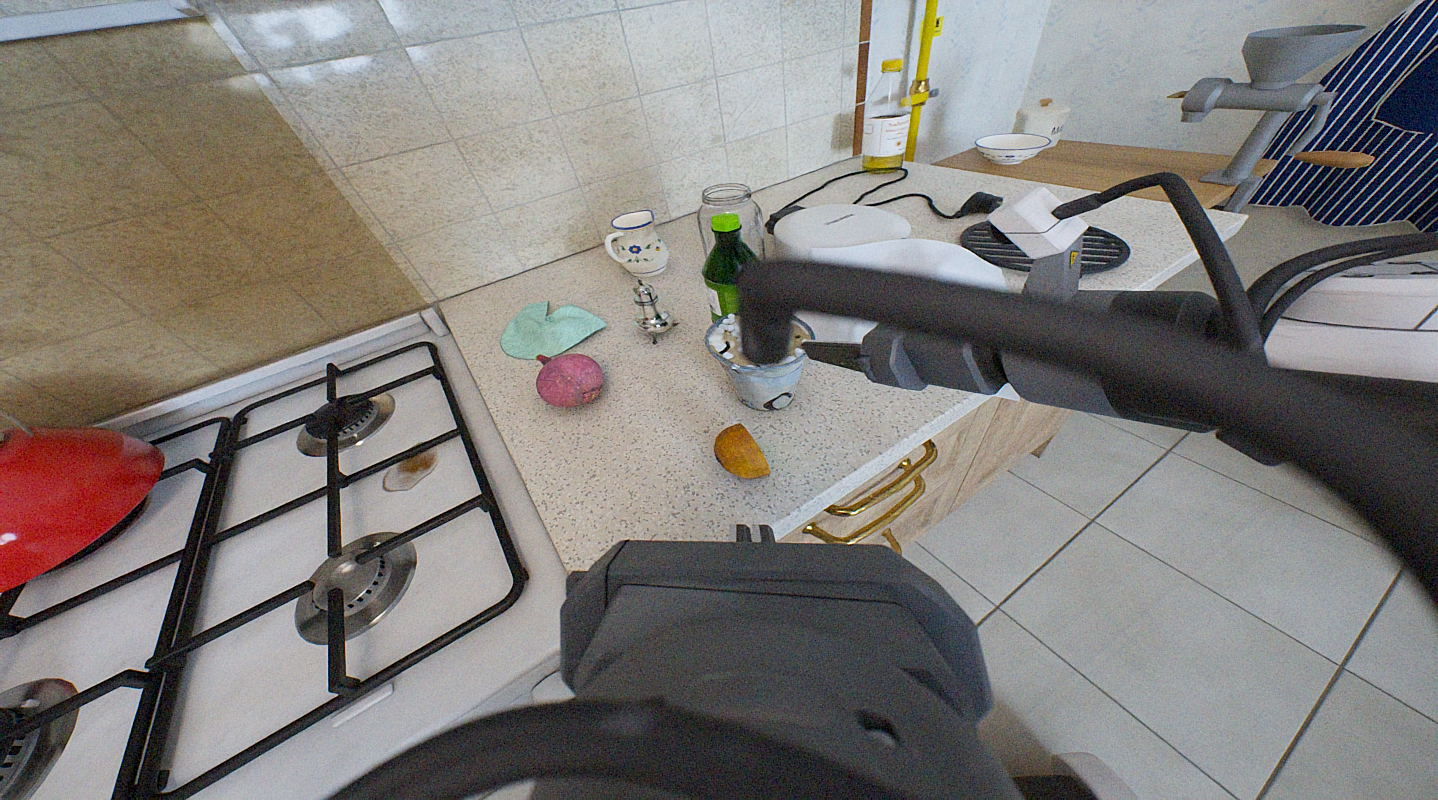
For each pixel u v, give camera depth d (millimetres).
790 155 1019
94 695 346
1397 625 817
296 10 533
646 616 127
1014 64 1256
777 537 392
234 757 317
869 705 77
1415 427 147
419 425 591
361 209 670
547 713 54
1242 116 1040
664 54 767
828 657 87
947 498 869
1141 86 1144
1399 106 841
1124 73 1156
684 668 85
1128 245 638
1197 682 793
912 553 1034
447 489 499
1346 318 176
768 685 76
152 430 655
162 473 536
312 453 573
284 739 323
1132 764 726
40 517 436
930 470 699
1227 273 172
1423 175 857
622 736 50
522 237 813
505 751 53
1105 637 862
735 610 128
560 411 525
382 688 346
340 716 335
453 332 705
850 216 699
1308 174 970
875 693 80
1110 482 1103
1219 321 215
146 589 450
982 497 1118
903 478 490
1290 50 611
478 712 344
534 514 457
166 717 344
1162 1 1042
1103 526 1026
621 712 52
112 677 353
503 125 704
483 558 426
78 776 331
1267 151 995
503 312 734
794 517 387
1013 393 454
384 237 704
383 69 599
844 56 950
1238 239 1153
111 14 449
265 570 449
